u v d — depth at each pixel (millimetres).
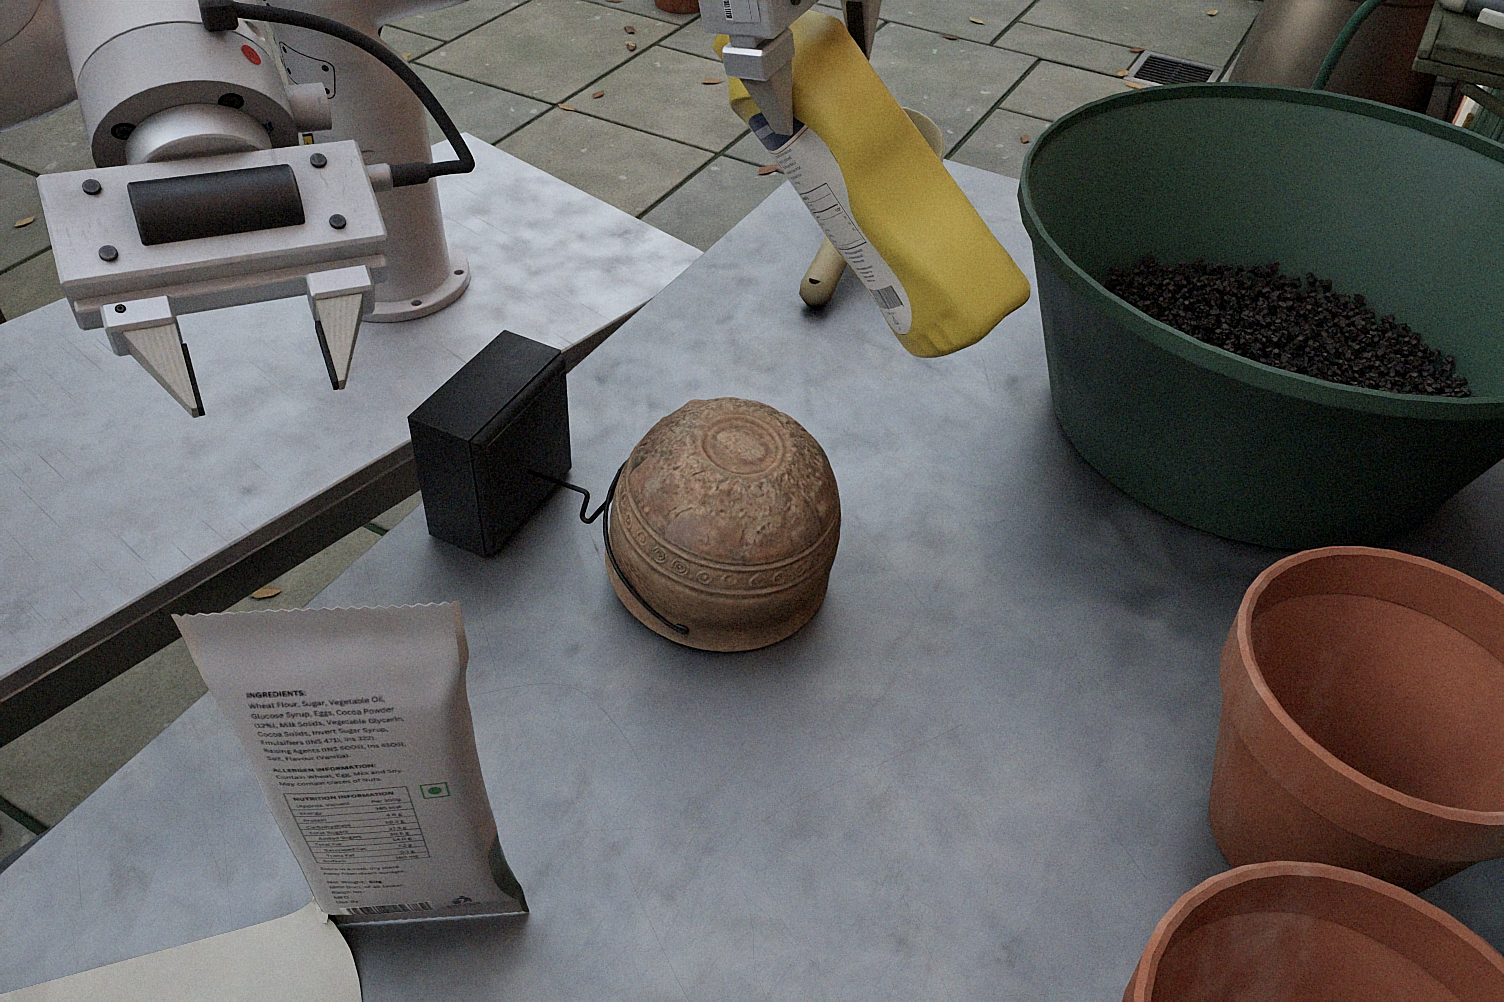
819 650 557
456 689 339
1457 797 458
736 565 513
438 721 342
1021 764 514
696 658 551
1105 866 479
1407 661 473
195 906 454
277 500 809
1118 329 549
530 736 516
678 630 543
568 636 558
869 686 542
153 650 773
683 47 3166
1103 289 539
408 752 348
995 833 489
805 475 524
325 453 846
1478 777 450
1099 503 638
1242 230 745
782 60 451
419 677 335
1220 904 359
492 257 1042
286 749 342
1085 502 638
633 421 676
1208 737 527
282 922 450
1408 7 2633
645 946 448
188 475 825
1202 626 575
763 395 697
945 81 3059
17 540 774
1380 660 479
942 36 3275
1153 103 707
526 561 593
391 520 1820
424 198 933
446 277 997
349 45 821
